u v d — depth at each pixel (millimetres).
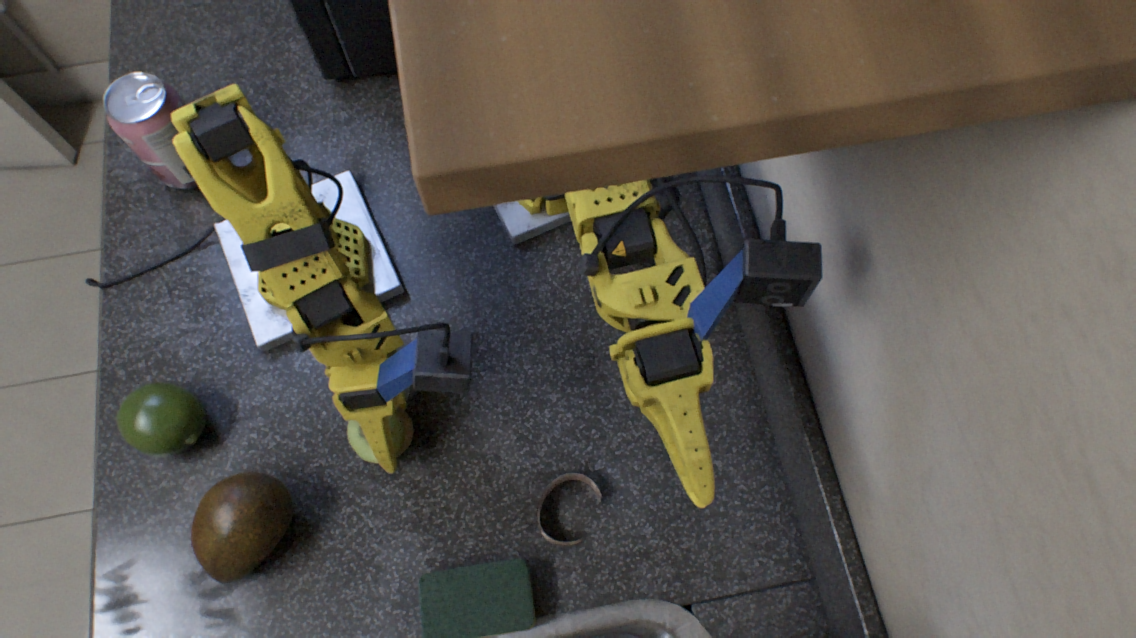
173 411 650
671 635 637
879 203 462
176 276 754
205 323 736
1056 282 325
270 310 722
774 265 421
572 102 235
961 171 377
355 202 763
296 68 845
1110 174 287
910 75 238
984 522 411
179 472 685
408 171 797
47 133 1762
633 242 467
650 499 675
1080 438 328
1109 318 300
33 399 1653
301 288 539
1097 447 319
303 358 723
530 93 236
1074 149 302
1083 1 249
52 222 1809
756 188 672
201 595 647
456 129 232
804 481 632
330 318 553
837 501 595
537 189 245
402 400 686
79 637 1481
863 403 534
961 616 453
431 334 579
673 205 719
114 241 769
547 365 720
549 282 751
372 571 654
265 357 724
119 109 691
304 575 653
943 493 448
